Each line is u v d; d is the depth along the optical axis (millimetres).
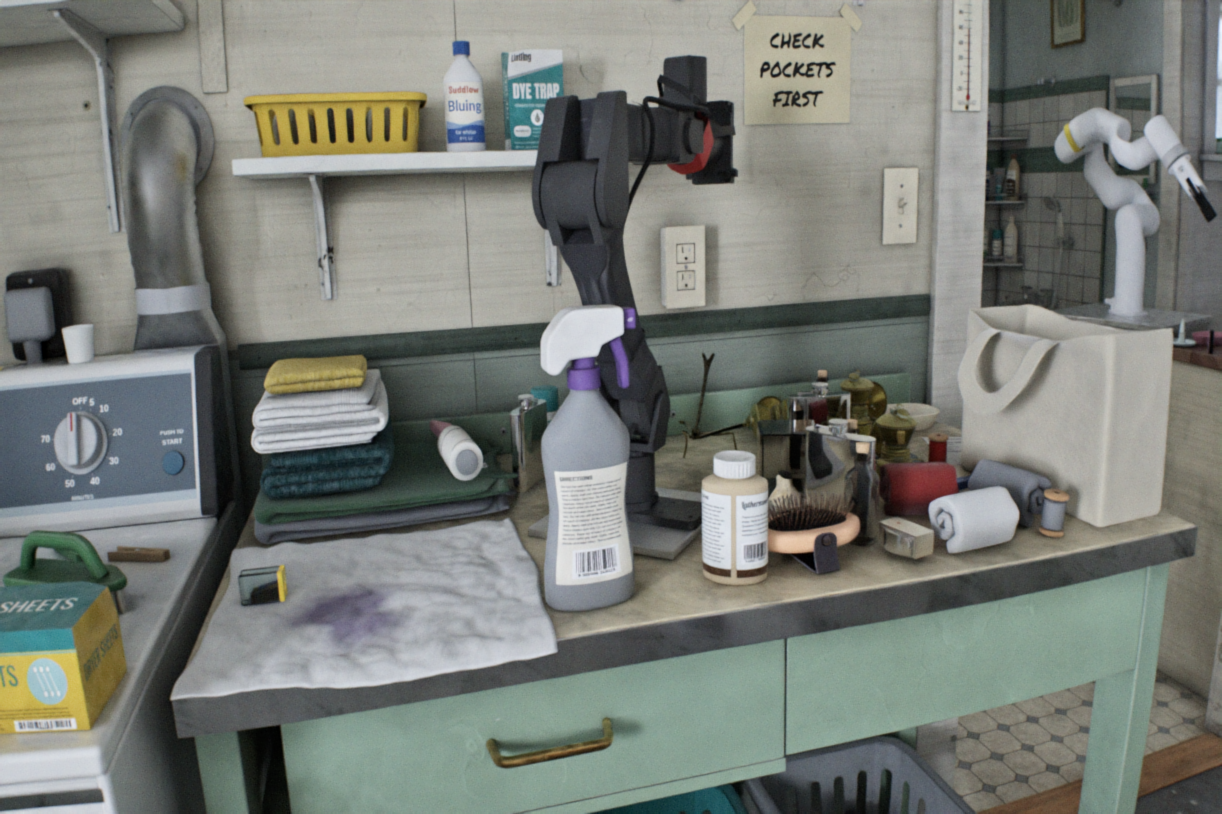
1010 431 1163
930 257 1583
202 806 917
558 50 1268
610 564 864
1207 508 2336
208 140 1249
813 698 938
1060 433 1076
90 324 1160
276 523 1071
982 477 1074
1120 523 1025
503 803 864
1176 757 2114
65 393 1108
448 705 832
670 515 1054
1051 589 998
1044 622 1004
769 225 1494
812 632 883
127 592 905
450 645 800
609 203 904
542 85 1269
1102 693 1118
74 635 639
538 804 874
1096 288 4042
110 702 692
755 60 1438
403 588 924
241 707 749
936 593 914
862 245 1545
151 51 1213
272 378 1106
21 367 1126
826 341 1558
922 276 1585
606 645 827
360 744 816
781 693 925
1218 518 2298
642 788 904
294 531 1085
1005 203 4622
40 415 1097
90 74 1195
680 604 873
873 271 1558
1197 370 2346
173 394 1140
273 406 1071
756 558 905
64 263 1229
